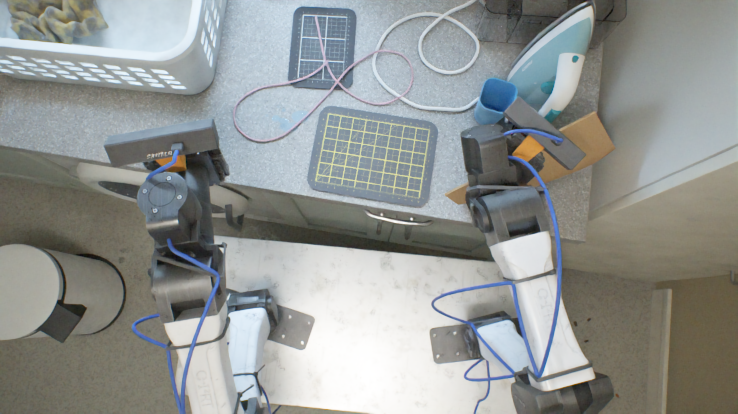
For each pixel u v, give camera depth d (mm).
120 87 1079
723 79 716
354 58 1103
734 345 1460
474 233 1404
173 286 622
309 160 1059
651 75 923
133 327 730
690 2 836
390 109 1080
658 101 883
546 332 635
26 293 1469
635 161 928
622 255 1392
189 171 691
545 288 644
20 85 1093
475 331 881
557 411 622
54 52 855
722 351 1504
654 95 900
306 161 1059
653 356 1817
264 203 1554
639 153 918
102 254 1927
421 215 1043
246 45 1109
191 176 689
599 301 1886
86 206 1962
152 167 690
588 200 1041
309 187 1048
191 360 638
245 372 811
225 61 1102
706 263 1309
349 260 1109
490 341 878
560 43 880
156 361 1852
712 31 761
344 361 1069
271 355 1072
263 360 1070
